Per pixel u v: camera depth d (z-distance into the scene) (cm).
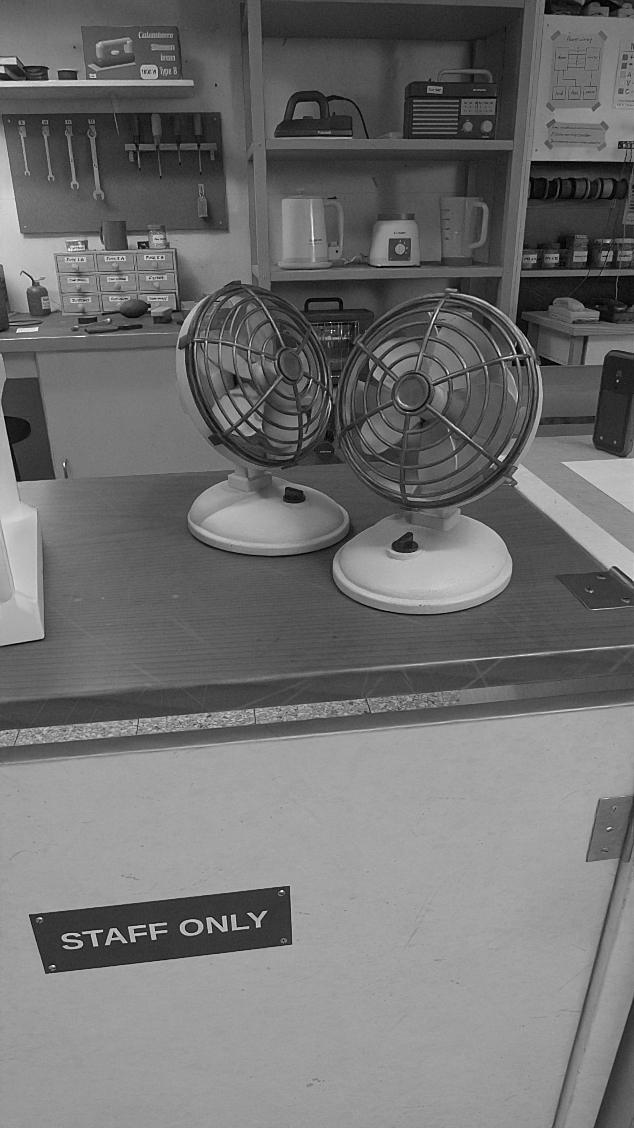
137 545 66.6
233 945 59.4
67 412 213.1
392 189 260.5
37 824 51.4
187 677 47.4
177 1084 66.8
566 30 224.4
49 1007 59.9
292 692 48.0
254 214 253.1
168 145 239.6
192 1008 62.3
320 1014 65.0
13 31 225.8
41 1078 63.9
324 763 52.5
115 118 234.6
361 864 57.4
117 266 241.5
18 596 49.7
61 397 211.1
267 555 63.7
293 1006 64.0
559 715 53.5
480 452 50.9
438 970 64.5
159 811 52.4
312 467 86.6
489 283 275.3
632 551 68.9
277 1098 69.8
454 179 261.7
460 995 66.5
